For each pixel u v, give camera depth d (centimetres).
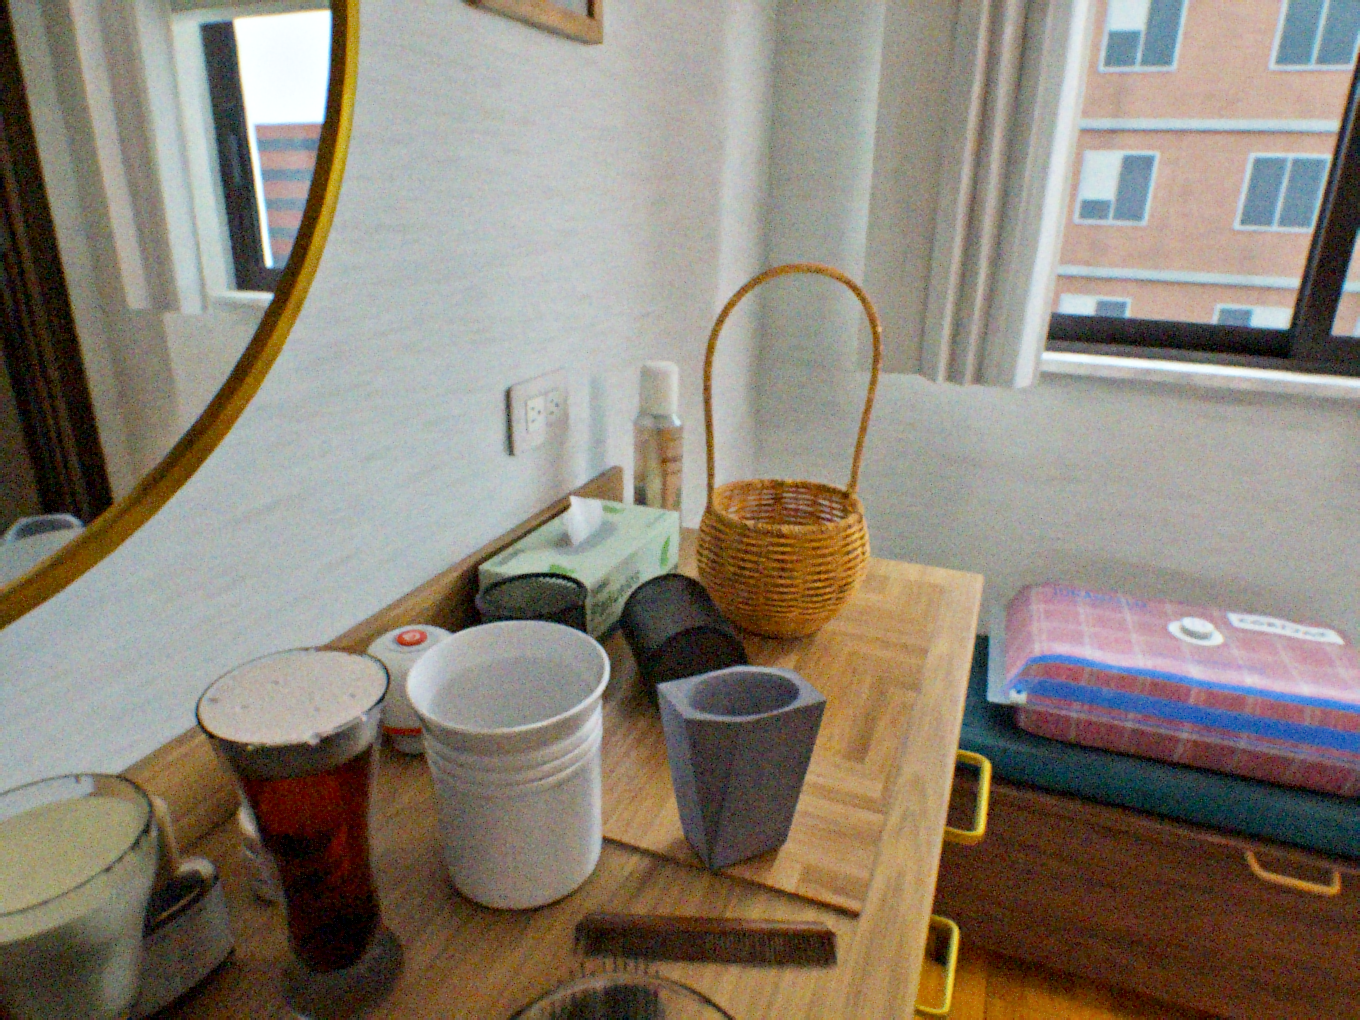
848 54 142.7
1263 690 112.4
